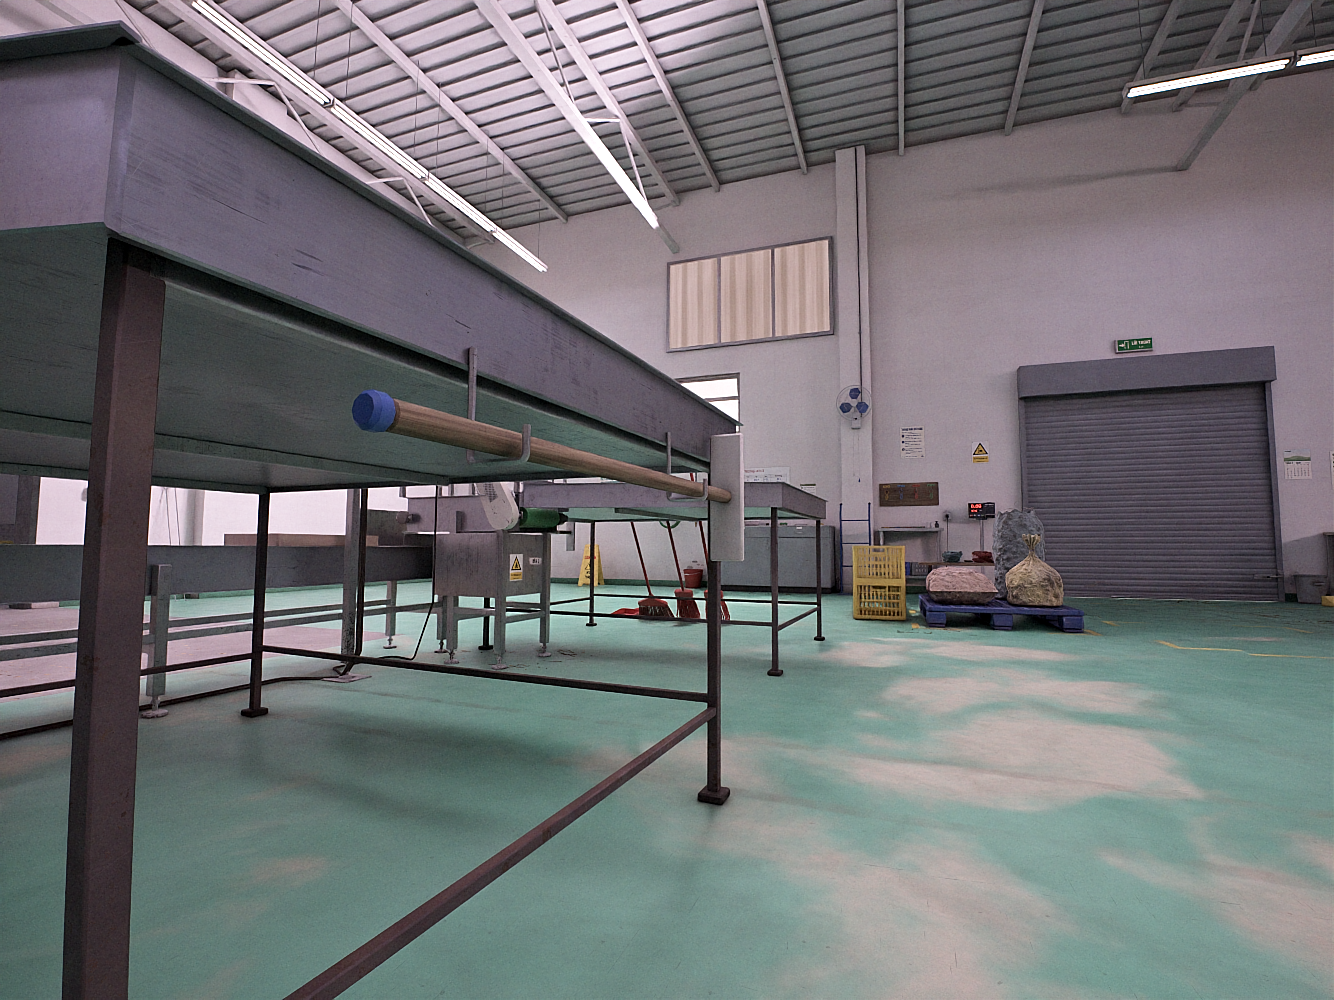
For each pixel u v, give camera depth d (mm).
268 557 2412
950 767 1582
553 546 9684
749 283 8837
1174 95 7195
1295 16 4932
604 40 6533
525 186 9246
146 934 868
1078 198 7442
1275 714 2056
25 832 1166
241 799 1350
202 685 2445
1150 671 2805
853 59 6738
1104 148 7375
